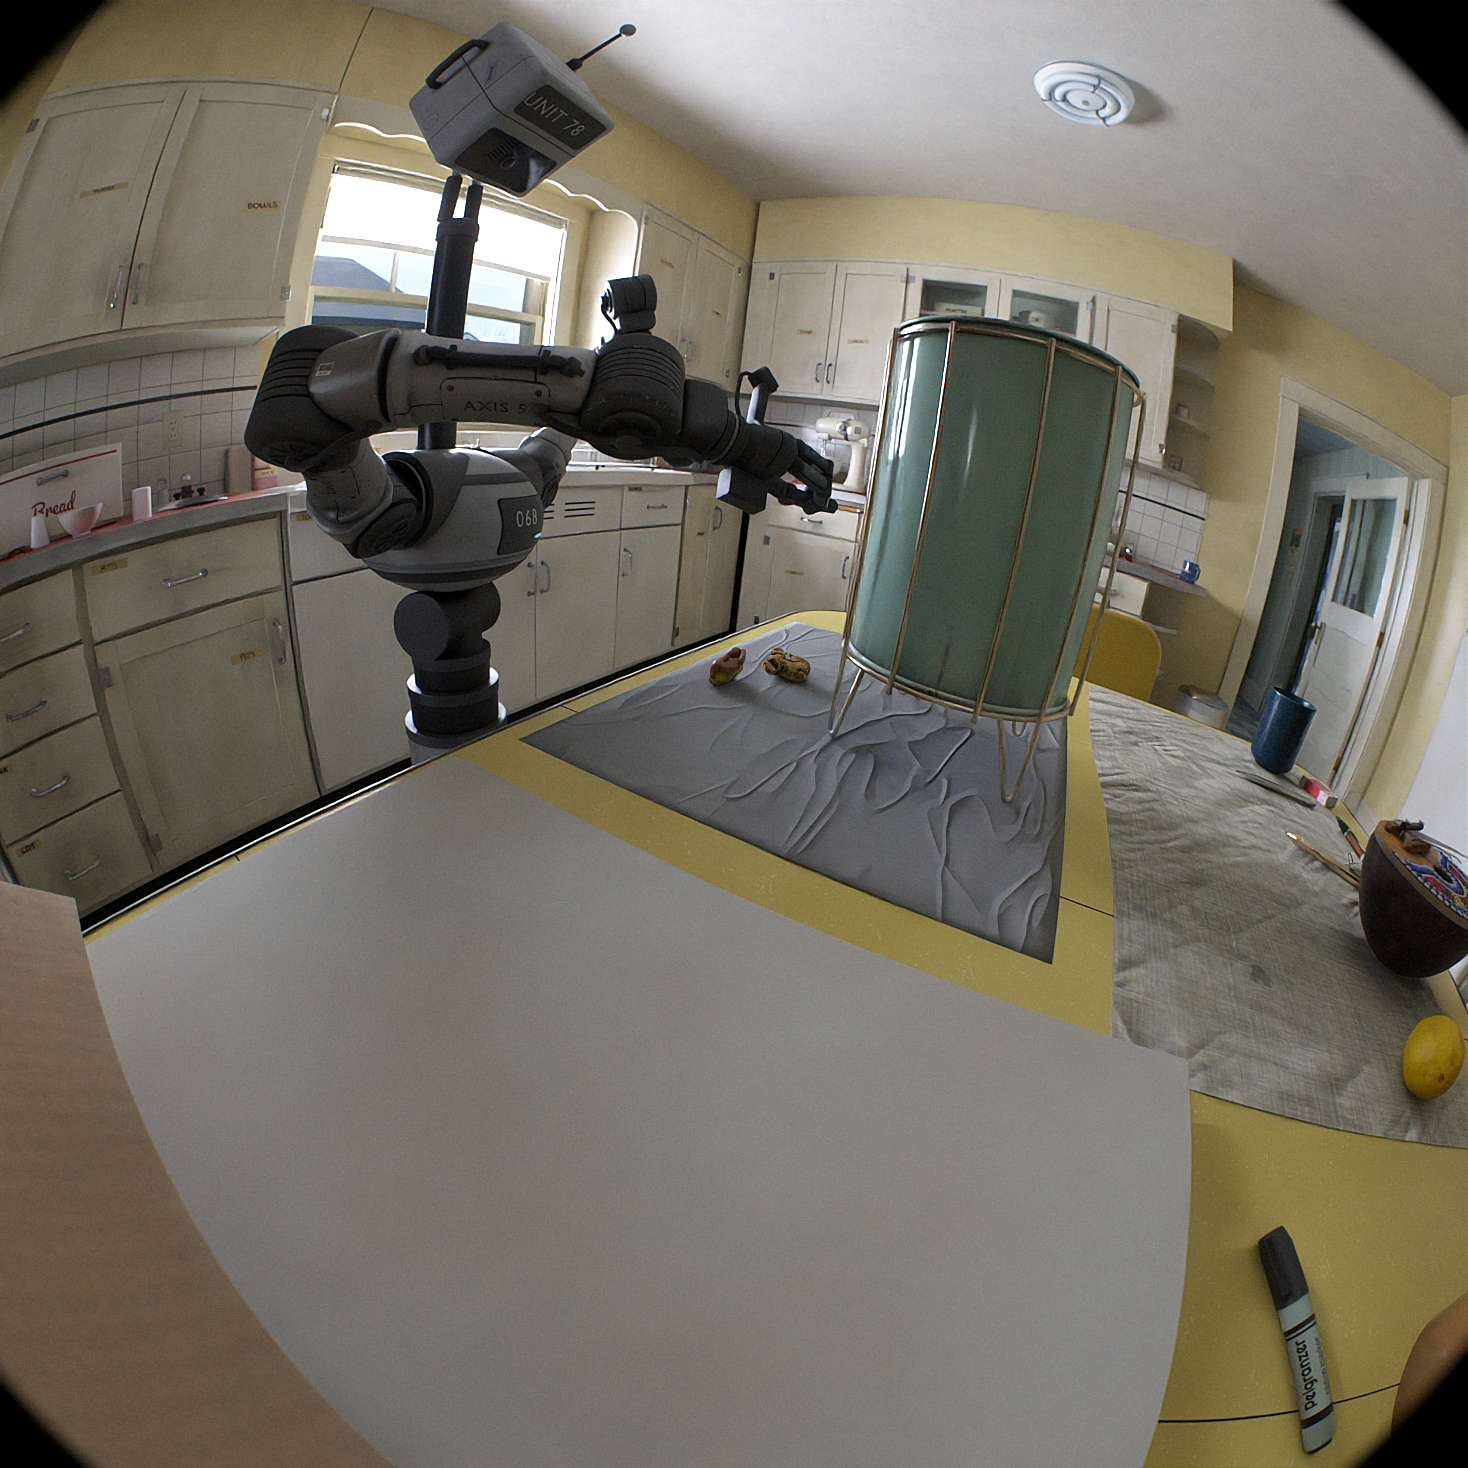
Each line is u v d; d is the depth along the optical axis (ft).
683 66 3.905
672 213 6.647
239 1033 0.543
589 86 4.286
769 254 8.415
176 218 1.953
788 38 3.204
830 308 8.293
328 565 4.018
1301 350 4.975
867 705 1.946
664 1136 0.566
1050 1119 0.586
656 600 8.203
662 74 4.085
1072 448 1.066
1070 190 5.013
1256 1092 0.613
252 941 0.681
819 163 6.265
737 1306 0.394
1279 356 5.297
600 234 6.625
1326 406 5.064
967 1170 0.533
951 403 1.139
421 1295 0.346
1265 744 1.883
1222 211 3.599
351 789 5.144
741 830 1.239
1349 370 4.500
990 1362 0.316
